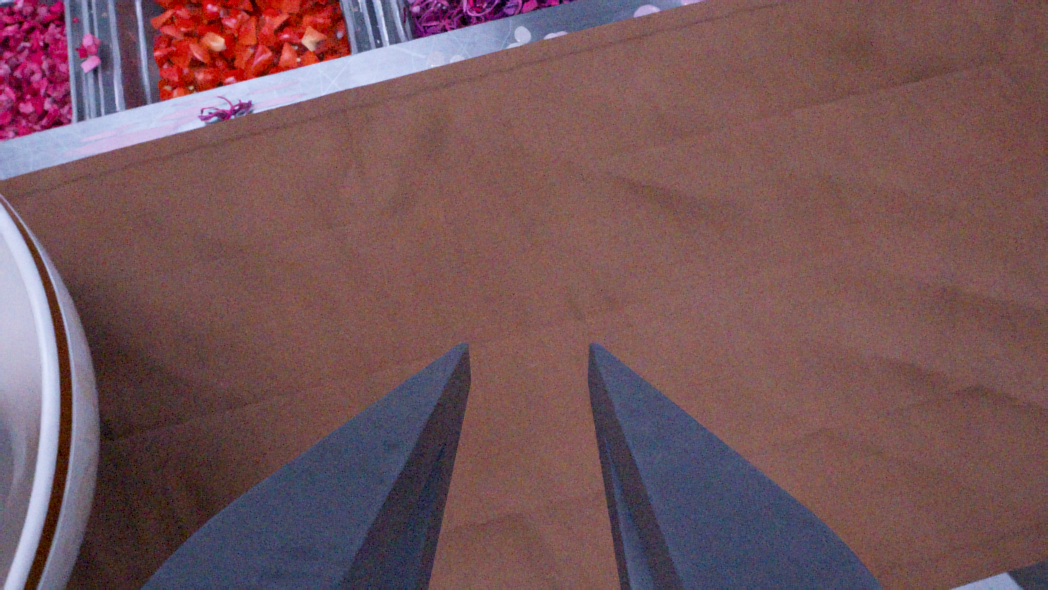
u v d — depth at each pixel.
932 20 0.329
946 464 0.272
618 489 0.111
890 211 0.302
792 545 0.075
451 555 0.268
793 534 0.076
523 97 0.324
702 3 0.336
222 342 0.296
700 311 0.293
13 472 0.272
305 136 0.323
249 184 0.317
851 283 0.294
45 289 0.204
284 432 0.284
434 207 0.310
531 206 0.309
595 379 0.123
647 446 0.095
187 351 0.296
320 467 0.090
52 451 0.189
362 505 0.083
